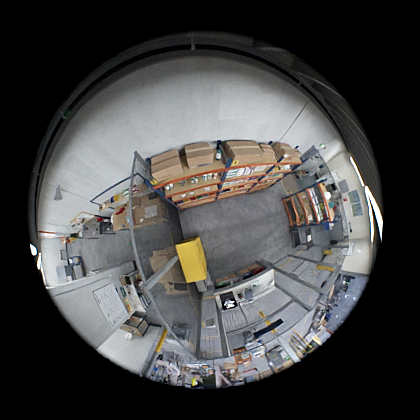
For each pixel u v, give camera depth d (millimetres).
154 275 779
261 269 2047
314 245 1866
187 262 1610
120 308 947
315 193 1611
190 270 1569
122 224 1961
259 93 458
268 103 568
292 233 2594
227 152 1290
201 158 1101
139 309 1345
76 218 1352
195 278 1527
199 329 887
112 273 1393
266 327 563
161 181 1233
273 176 2225
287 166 1819
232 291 1539
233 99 585
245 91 466
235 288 1576
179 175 1252
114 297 1016
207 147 1091
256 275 1750
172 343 990
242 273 2184
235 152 1125
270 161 1353
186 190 1681
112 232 2570
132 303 1383
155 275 795
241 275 2068
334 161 1764
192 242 1706
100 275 1011
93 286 676
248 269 2391
